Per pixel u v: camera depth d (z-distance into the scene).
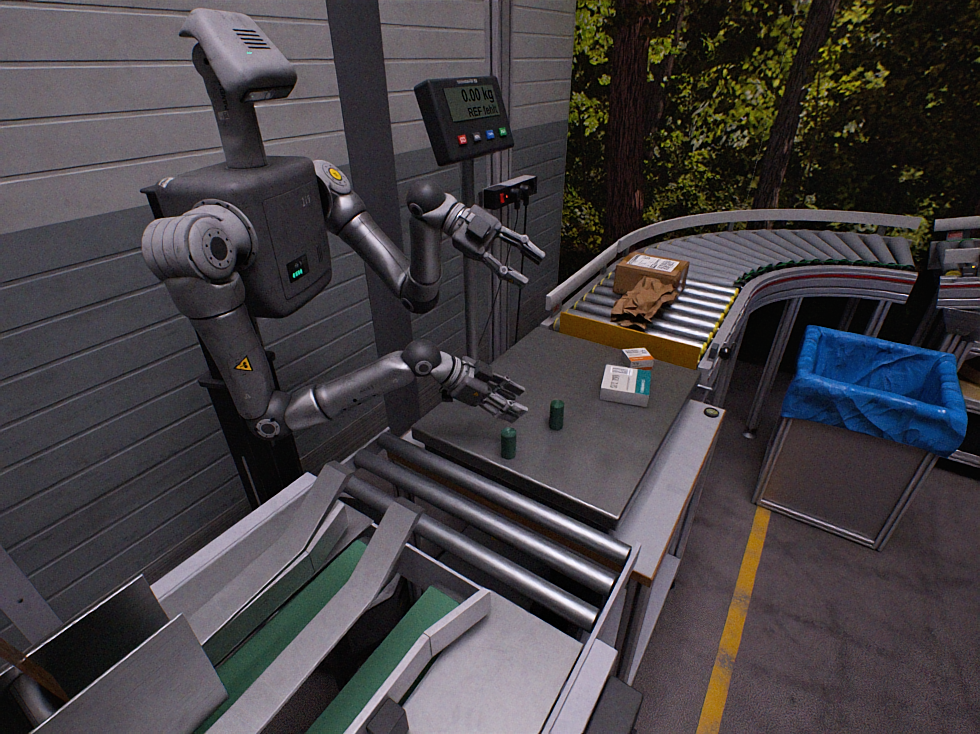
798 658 1.513
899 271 1.919
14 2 0.963
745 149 2.510
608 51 2.654
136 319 1.302
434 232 0.984
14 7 0.964
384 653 0.704
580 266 3.311
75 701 0.377
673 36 2.466
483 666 0.691
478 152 1.032
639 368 1.327
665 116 2.641
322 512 0.670
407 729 0.616
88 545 1.363
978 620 1.609
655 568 0.931
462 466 1.128
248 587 0.614
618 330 1.451
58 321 1.164
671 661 1.509
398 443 1.092
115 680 0.400
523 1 2.266
